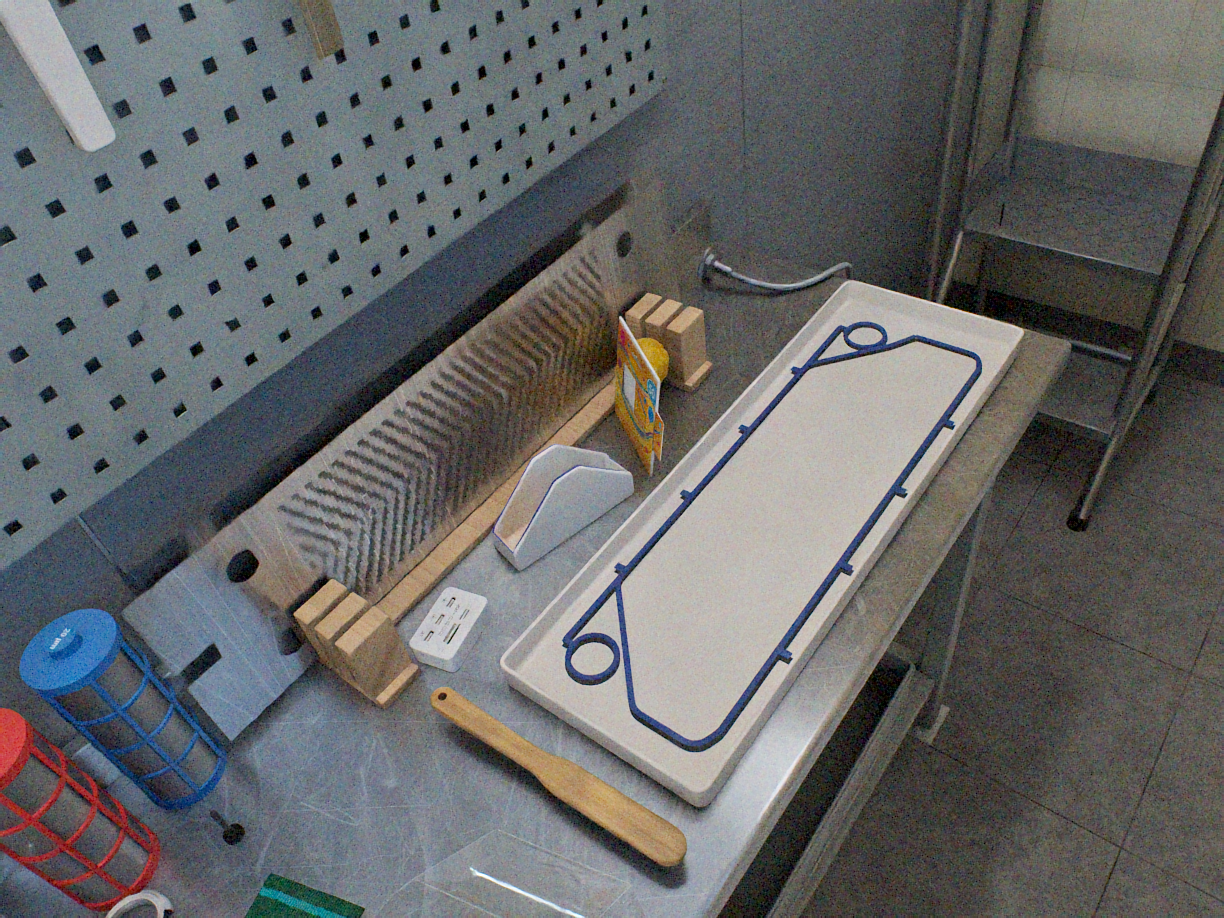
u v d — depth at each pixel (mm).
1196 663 1769
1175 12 1834
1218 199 1842
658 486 992
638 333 1131
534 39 951
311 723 884
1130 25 1895
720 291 1281
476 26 883
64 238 660
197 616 790
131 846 776
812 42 1443
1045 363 1096
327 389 928
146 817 838
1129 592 1896
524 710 864
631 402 1073
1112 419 1896
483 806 803
